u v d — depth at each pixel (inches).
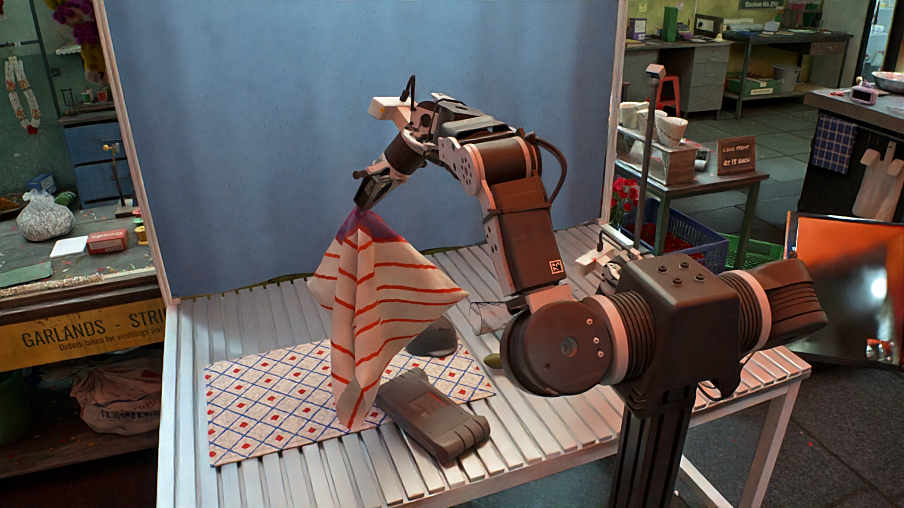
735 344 27.47
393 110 35.88
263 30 56.55
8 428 77.01
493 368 51.94
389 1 59.19
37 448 77.72
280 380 51.52
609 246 45.89
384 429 46.40
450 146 29.29
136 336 70.49
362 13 59.30
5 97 138.51
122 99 53.03
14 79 130.76
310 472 42.58
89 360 75.76
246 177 61.68
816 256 95.10
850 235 94.07
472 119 30.80
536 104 69.90
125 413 78.66
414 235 71.50
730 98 262.65
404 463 43.29
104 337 69.18
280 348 55.89
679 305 25.51
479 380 51.22
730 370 28.16
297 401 49.12
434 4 61.31
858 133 124.55
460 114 30.86
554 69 68.55
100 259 75.49
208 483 41.59
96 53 56.10
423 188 69.84
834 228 94.81
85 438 79.66
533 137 27.75
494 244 27.47
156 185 58.75
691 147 89.04
